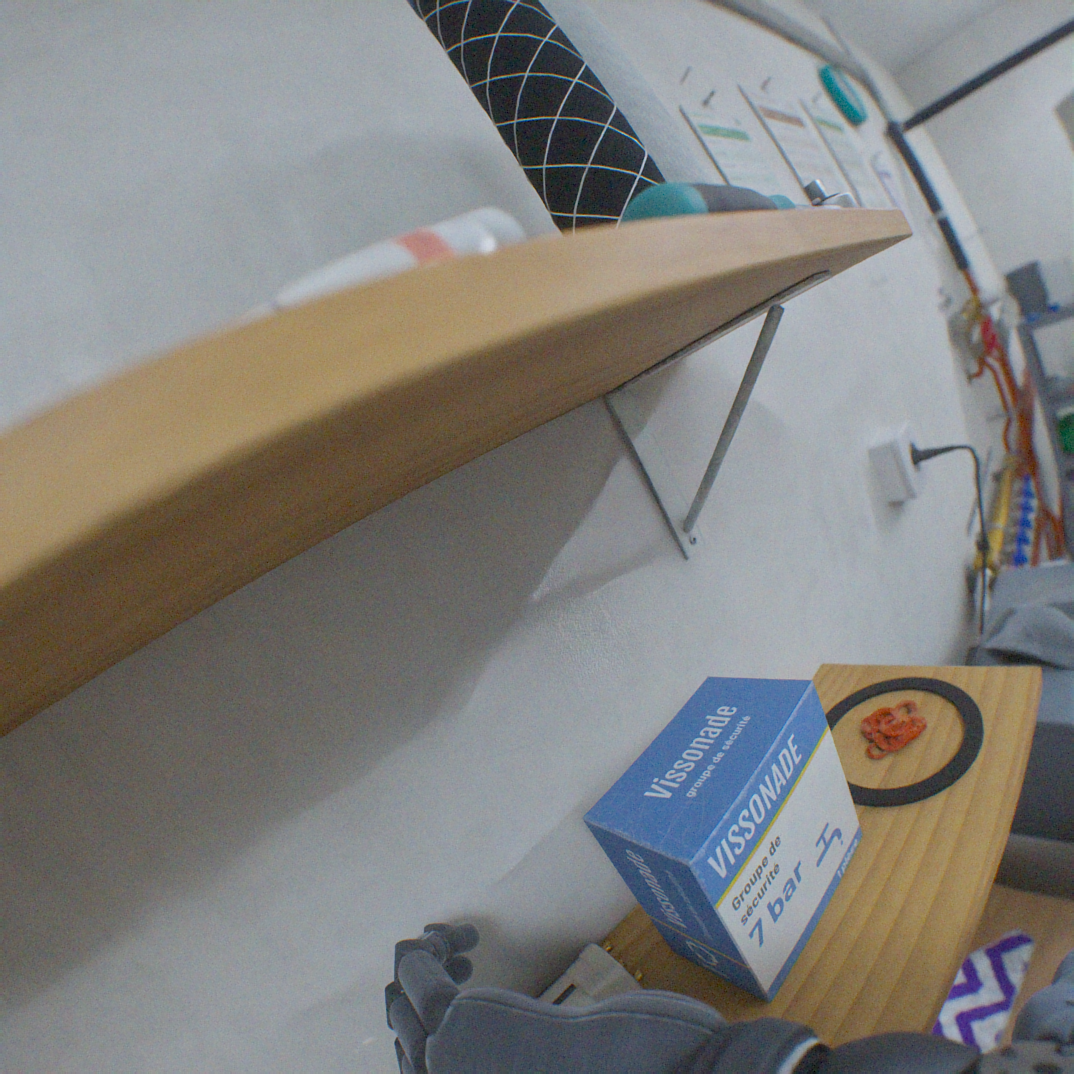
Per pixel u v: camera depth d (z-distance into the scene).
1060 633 0.398
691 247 0.104
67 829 0.162
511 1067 0.114
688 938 0.223
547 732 0.292
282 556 0.196
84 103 0.187
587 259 0.087
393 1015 0.161
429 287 0.070
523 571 0.298
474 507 0.288
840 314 0.584
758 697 0.252
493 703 0.278
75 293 0.189
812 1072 0.083
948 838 0.218
